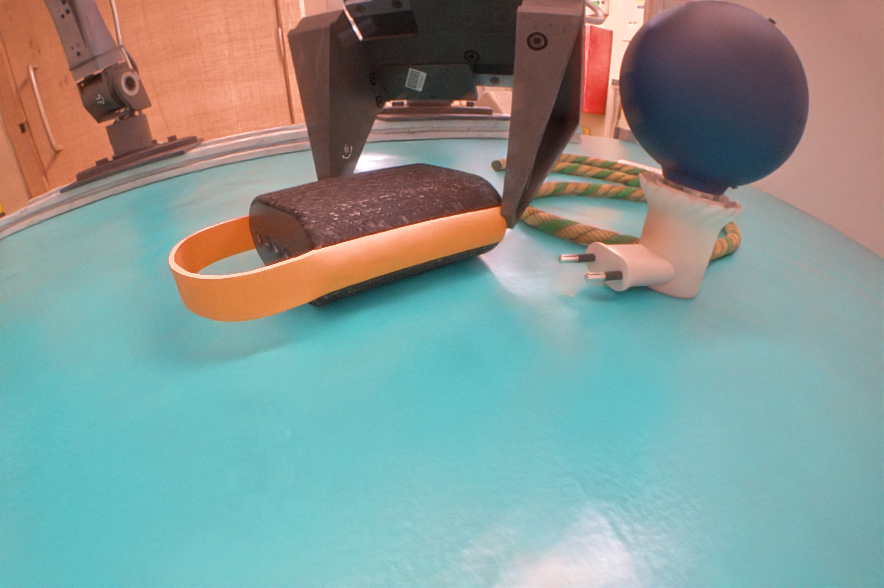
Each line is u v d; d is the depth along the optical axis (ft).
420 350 0.439
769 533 0.251
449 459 0.335
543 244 0.644
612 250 0.487
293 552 0.287
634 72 0.326
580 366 0.407
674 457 0.315
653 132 0.362
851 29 0.566
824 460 0.290
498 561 0.271
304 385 0.413
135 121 1.439
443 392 0.391
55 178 3.358
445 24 0.439
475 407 0.374
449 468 0.329
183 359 0.468
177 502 0.324
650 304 0.497
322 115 0.538
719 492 0.285
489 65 0.534
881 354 0.415
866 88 0.646
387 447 0.348
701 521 0.270
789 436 0.316
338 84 0.519
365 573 0.273
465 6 0.394
